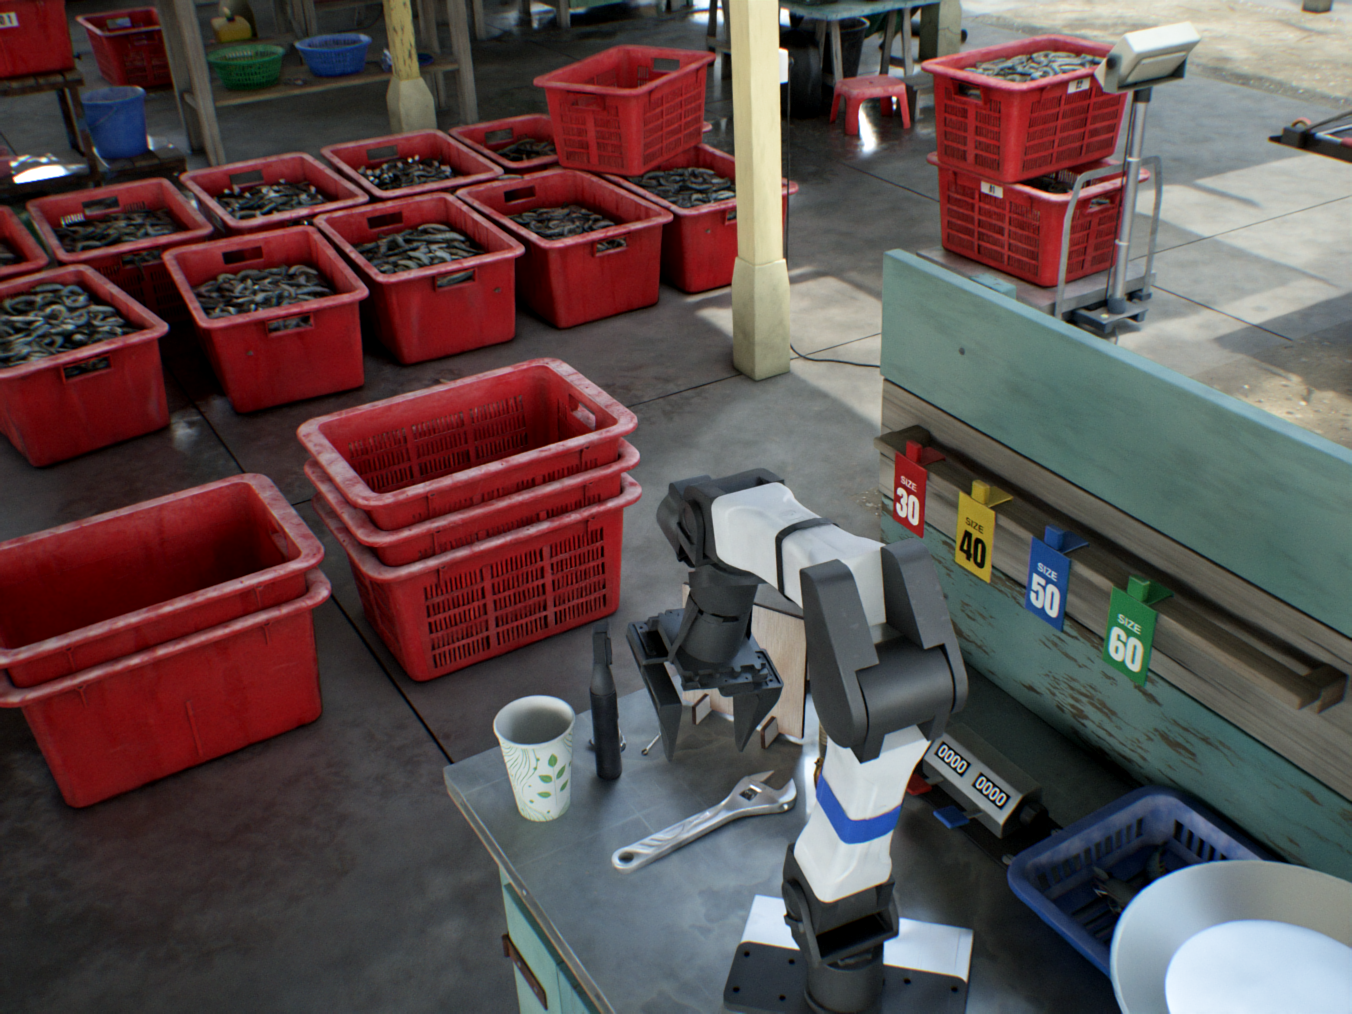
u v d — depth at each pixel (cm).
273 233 452.4
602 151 519.7
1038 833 138.3
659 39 829.4
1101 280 448.7
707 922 130.1
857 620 94.2
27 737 285.5
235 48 639.5
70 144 625.1
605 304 461.6
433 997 225.8
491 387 315.4
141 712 262.3
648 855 136.5
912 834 139.3
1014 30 823.0
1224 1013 92.0
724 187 500.1
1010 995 122.0
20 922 242.2
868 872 110.1
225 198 512.6
